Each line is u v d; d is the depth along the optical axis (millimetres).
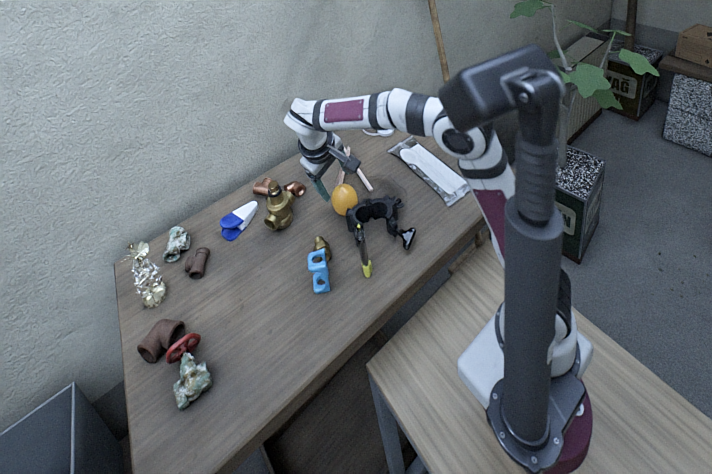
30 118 712
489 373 554
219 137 945
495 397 523
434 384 689
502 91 329
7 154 704
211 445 544
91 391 898
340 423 1119
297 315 684
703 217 1522
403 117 515
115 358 915
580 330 730
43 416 801
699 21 1901
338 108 591
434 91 1410
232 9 892
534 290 371
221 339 667
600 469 571
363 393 1174
